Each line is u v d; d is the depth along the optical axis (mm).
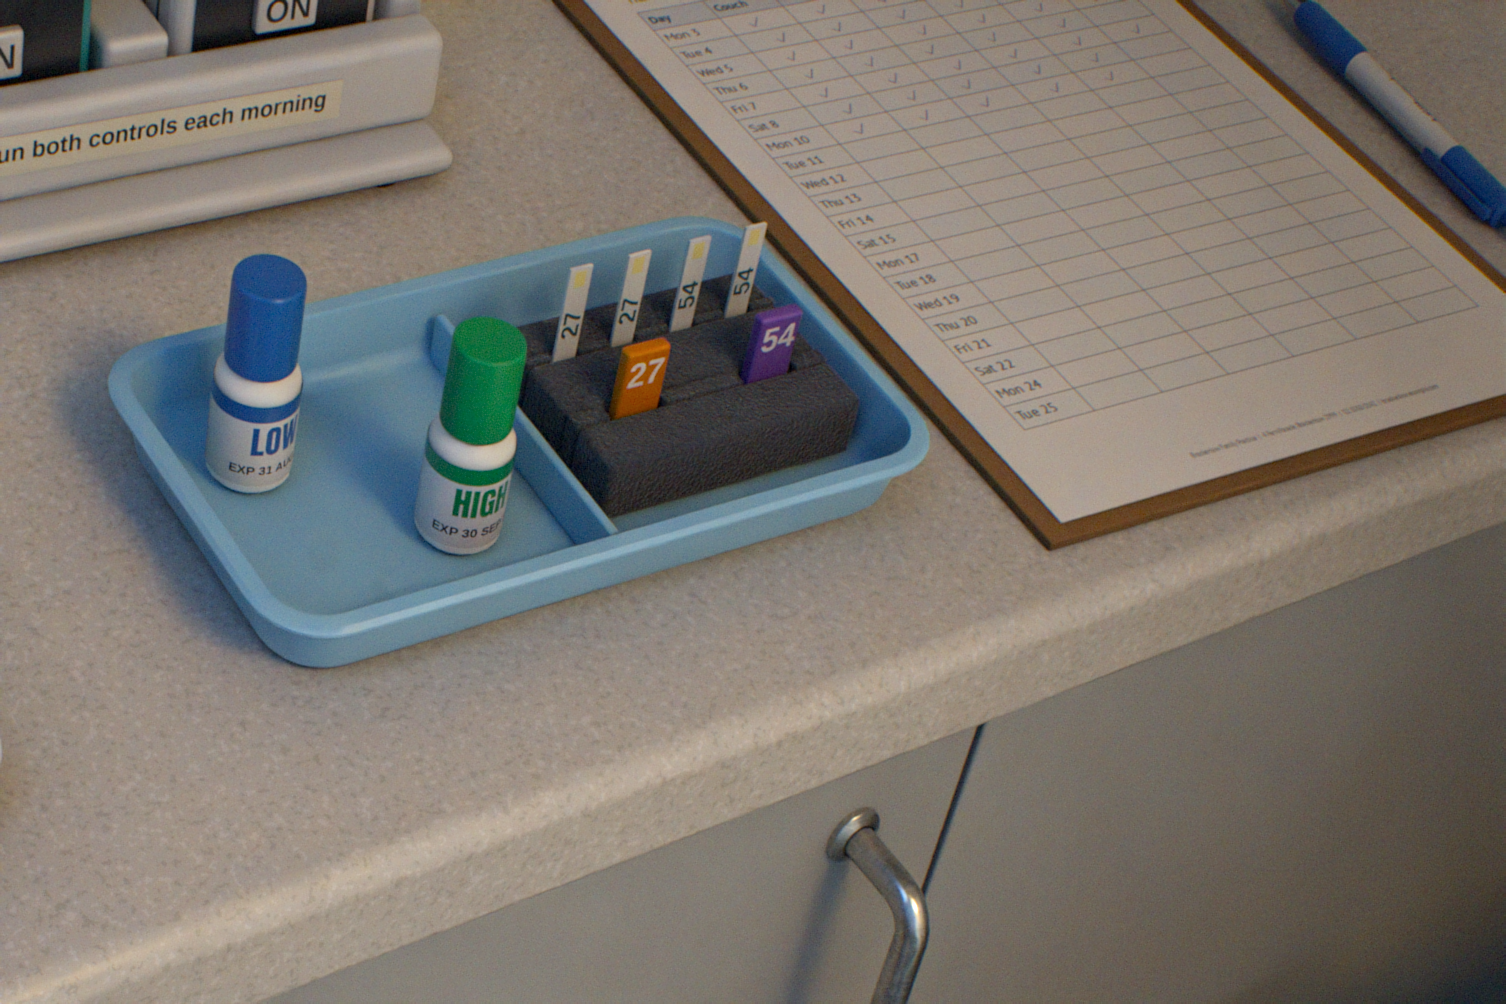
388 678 749
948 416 852
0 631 741
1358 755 1009
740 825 820
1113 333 891
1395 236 950
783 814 829
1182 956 1033
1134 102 984
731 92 954
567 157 921
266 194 868
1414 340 911
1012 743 874
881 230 911
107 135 844
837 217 913
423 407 821
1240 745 956
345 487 793
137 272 850
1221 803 975
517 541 788
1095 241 924
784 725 764
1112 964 1007
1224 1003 1079
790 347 819
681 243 867
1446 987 1190
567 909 799
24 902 681
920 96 968
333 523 782
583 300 805
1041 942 967
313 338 814
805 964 890
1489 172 992
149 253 857
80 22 836
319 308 813
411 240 880
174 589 761
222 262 859
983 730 861
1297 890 1052
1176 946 1026
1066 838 931
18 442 792
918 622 793
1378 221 955
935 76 978
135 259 854
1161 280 914
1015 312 891
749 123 943
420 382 829
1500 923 1178
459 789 726
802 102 955
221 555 739
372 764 727
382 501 791
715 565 797
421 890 719
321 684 744
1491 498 897
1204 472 850
